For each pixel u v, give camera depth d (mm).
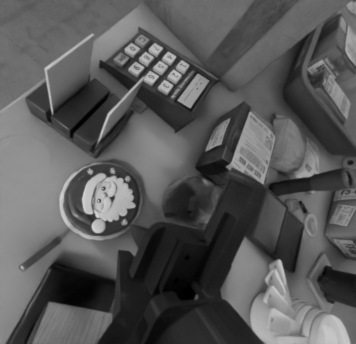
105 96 254
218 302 91
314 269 436
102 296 225
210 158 313
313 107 481
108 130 237
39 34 956
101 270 243
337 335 284
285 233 417
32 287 210
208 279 91
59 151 245
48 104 218
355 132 595
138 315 125
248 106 333
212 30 333
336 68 544
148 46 318
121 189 257
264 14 287
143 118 309
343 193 516
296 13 273
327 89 498
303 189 364
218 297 93
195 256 91
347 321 467
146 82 291
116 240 258
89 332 156
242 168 293
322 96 498
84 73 221
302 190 368
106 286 229
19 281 206
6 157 219
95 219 239
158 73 303
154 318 74
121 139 286
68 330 150
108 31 308
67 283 212
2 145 219
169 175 313
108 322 173
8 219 210
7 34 894
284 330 259
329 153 583
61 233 230
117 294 137
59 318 155
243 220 90
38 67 926
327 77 513
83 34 1060
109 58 290
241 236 93
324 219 505
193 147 346
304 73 436
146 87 288
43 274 216
